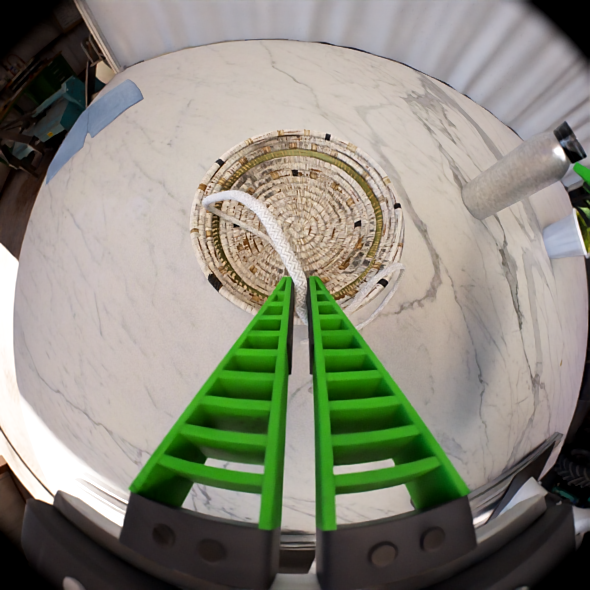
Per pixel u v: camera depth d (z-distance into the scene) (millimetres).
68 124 618
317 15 201
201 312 227
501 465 230
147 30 161
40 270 211
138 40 183
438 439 229
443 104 290
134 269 225
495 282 254
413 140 266
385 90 277
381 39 241
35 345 199
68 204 224
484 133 294
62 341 207
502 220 268
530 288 262
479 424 234
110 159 235
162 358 219
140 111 246
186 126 245
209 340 225
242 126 249
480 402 237
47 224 218
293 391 225
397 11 137
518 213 276
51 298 210
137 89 248
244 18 208
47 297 209
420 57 258
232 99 254
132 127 242
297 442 220
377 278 160
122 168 234
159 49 249
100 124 237
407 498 218
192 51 270
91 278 219
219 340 225
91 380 207
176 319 224
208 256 176
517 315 254
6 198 863
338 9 175
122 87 248
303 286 89
